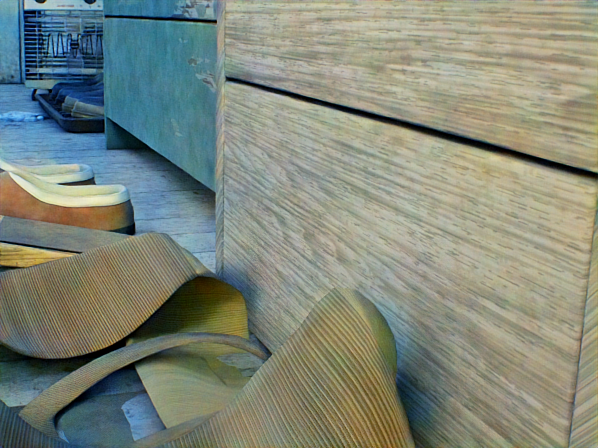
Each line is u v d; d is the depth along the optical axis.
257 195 0.665
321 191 0.548
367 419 0.353
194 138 1.019
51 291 0.657
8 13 2.965
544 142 0.337
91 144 1.684
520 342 0.360
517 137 0.353
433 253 0.423
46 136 1.776
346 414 0.354
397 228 0.456
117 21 1.446
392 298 0.466
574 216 0.323
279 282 0.631
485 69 0.371
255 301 0.686
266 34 0.625
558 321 0.336
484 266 0.382
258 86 0.678
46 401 0.566
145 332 0.651
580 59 0.314
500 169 0.366
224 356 0.664
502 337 0.372
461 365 0.405
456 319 0.407
